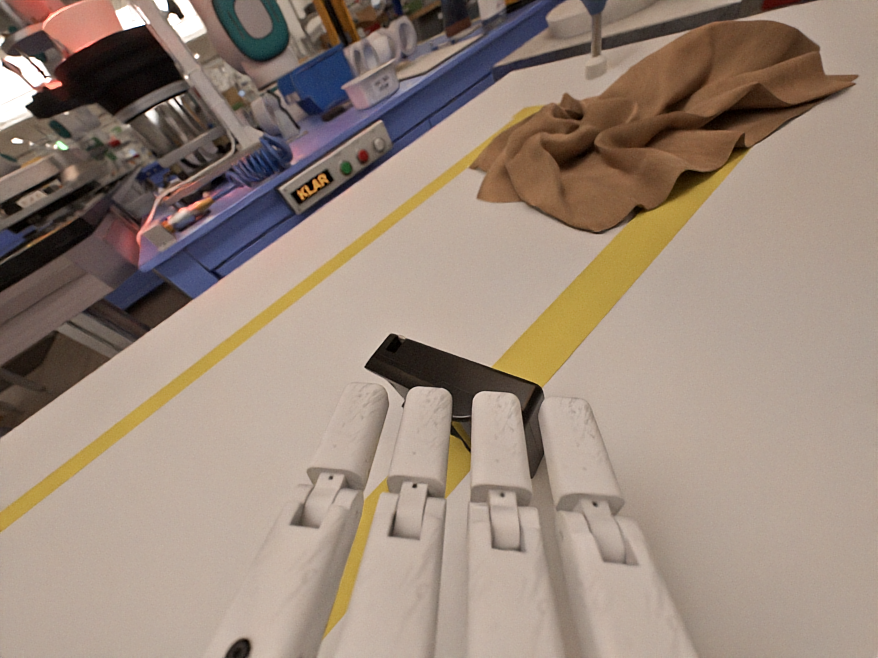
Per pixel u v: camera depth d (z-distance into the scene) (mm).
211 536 181
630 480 126
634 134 256
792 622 91
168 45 677
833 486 105
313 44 5054
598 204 237
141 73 693
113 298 2945
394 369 147
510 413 83
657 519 116
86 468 273
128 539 203
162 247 539
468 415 117
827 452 111
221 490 201
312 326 288
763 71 250
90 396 366
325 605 54
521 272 231
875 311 133
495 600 50
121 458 264
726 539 106
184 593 165
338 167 637
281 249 451
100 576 192
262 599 50
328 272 347
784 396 126
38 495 273
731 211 196
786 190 191
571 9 614
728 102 234
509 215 287
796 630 90
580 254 220
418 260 294
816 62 242
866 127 200
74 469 279
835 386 122
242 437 226
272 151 578
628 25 535
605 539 60
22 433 368
